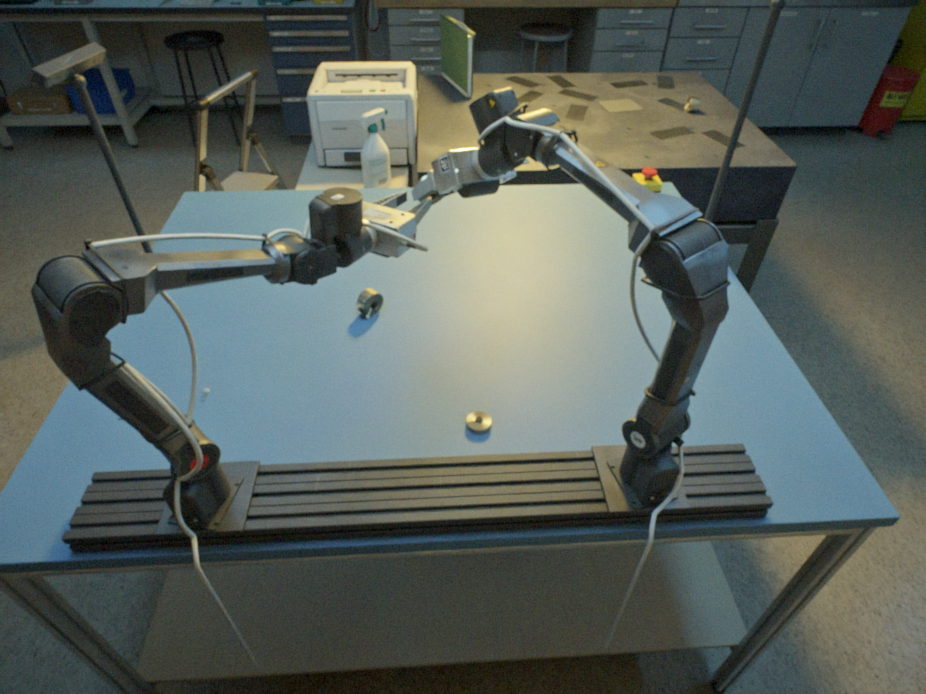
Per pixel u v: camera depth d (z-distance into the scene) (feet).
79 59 3.712
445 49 7.756
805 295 9.256
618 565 5.096
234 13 11.179
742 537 3.224
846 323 8.754
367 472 3.134
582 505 2.999
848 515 3.123
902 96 13.265
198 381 3.801
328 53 11.854
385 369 3.902
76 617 3.551
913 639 5.390
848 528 3.164
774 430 3.551
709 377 3.880
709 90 7.843
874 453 6.965
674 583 4.982
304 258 2.606
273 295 4.483
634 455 2.905
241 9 11.141
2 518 3.054
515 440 3.472
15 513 3.077
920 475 6.739
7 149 12.820
